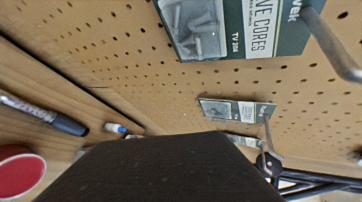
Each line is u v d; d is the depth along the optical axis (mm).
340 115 180
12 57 260
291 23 89
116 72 240
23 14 170
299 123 227
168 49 160
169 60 176
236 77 171
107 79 275
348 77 50
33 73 291
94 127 428
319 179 421
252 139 318
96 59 220
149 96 294
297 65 132
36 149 298
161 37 147
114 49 186
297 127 241
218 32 102
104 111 460
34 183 232
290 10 83
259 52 115
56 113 315
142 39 157
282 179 663
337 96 152
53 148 329
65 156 353
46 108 315
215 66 164
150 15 128
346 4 83
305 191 418
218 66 163
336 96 153
